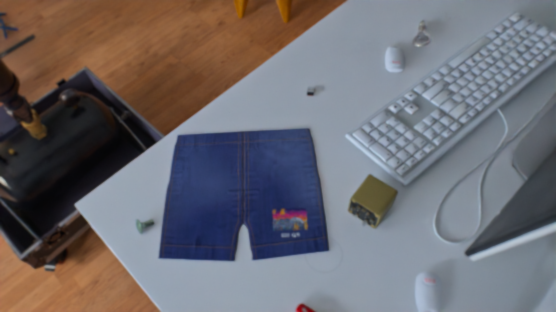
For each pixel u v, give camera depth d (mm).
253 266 687
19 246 1713
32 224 1819
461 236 698
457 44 889
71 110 1731
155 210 738
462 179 743
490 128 792
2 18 2576
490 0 945
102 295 1788
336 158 773
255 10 2537
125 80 2321
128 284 1806
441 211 720
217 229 714
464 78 820
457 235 699
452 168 756
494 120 800
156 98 2258
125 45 2441
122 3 2602
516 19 891
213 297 666
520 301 648
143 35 2472
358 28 919
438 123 770
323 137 795
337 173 759
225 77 2308
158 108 2227
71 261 1861
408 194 736
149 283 679
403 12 937
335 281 671
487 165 753
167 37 2459
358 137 771
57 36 2491
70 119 1716
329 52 891
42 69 2377
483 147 774
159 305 663
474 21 918
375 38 905
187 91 2272
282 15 2440
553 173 547
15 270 1850
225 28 2477
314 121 812
